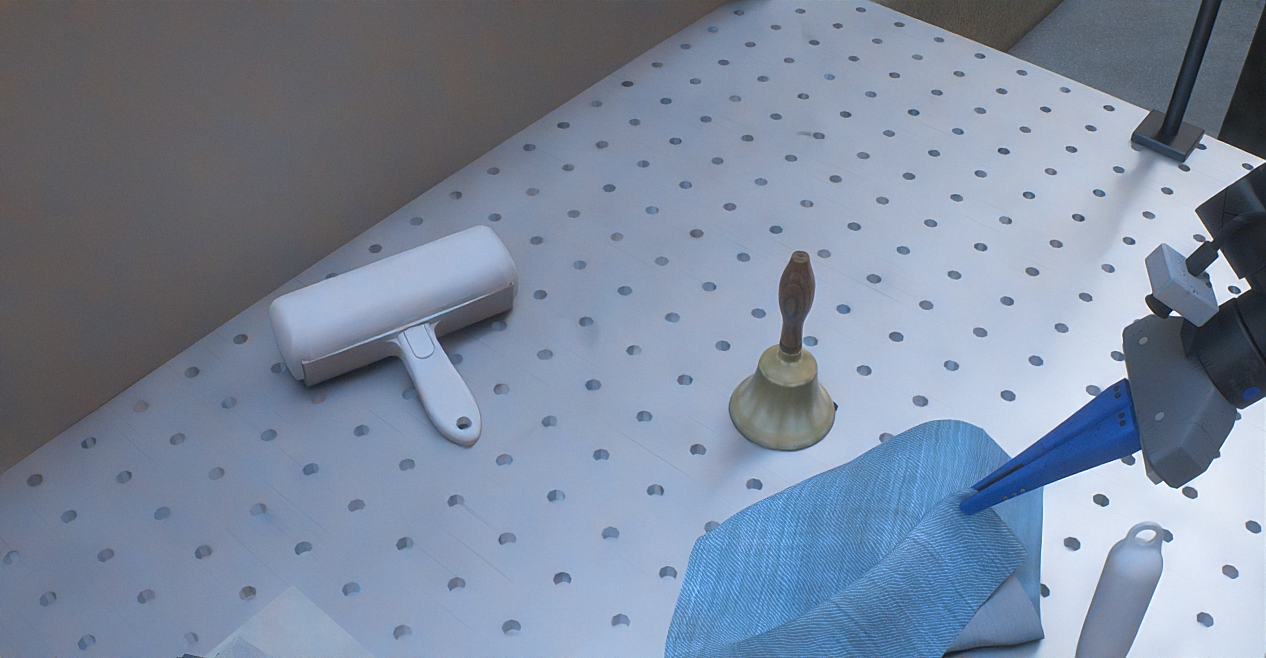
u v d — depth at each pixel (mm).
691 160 1163
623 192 1127
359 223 1078
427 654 771
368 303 926
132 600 799
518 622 790
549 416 924
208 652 770
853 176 1143
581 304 1014
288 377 954
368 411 927
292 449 899
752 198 1119
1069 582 804
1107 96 1249
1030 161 1162
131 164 853
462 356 970
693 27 1351
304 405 932
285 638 779
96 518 850
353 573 817
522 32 1133
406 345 936
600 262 1054
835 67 1288
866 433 907
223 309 992
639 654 770
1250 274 626
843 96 1246
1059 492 862
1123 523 840
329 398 937
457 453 896
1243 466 876
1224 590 795
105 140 826
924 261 1052
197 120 883
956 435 824
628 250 1065
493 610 795
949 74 1278
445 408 910
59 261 840
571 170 1166
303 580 813
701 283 1033
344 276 941
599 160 1164
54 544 833
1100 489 863
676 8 1319
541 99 1205
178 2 822
